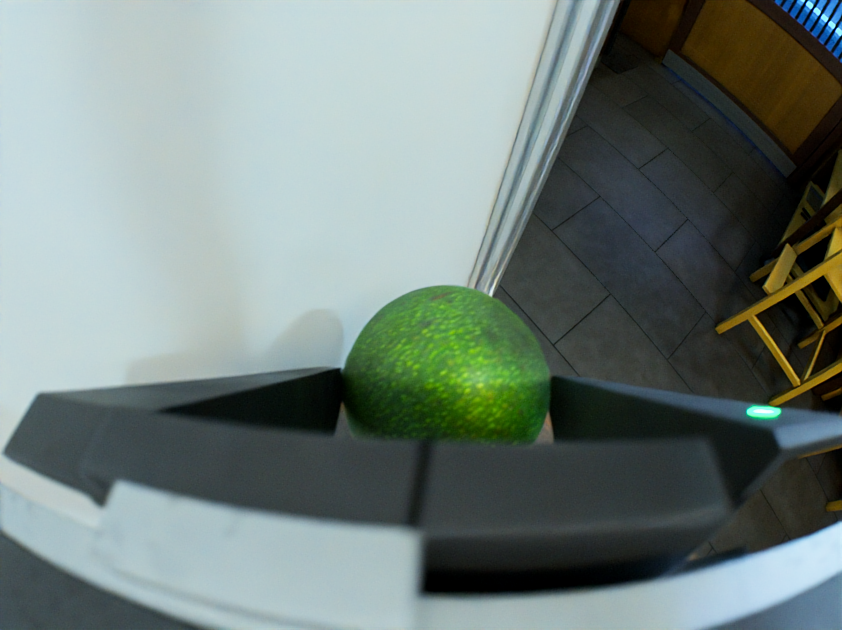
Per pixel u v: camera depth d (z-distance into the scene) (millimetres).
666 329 1322
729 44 1542
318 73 115
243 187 133
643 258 1426
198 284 155
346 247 211
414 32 123
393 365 108
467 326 106
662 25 1845
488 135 211
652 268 1412
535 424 109
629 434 71
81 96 68
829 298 1251
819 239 1026
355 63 120
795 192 1704
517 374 104
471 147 210
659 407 61
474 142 208
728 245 1490
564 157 1588
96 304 121
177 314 159
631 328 1316
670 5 1701
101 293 119
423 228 251
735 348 1309
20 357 105
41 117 63
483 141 213
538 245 1415
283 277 194
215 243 145
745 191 1637
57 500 183
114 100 76
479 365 102
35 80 55
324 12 97
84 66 63
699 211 1545
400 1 108
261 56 97
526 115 212
